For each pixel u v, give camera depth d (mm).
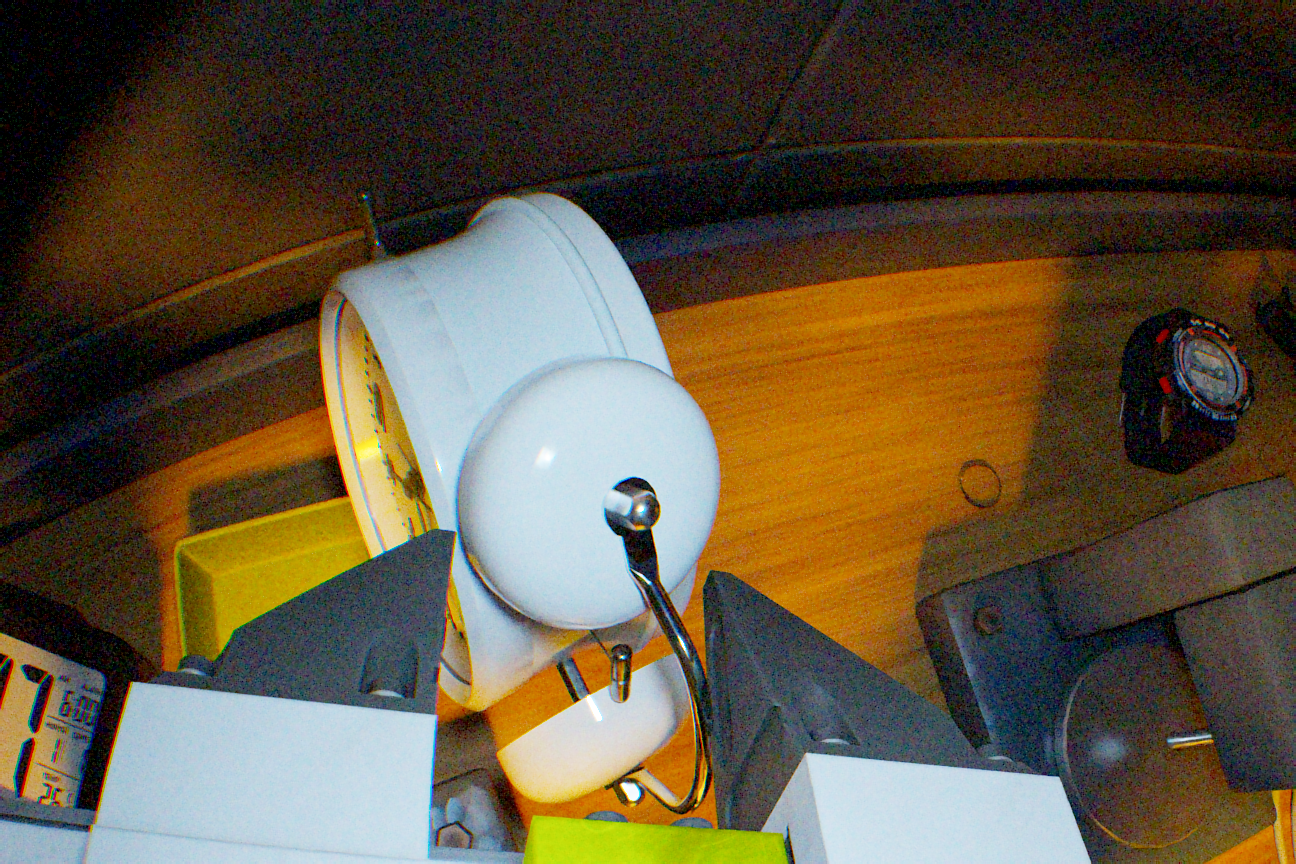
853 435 395
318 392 274
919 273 416
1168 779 414
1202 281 502
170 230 171
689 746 353
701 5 207
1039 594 399
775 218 330
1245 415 506
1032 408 439
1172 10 280
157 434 229
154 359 219
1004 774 151
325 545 283
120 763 76
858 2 231
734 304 372
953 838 138
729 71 245
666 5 200
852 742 147
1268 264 531
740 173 311
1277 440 516
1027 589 397
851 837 129
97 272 162
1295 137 420
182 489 257
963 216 371
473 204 252
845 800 132
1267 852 486
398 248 253
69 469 207
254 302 231
